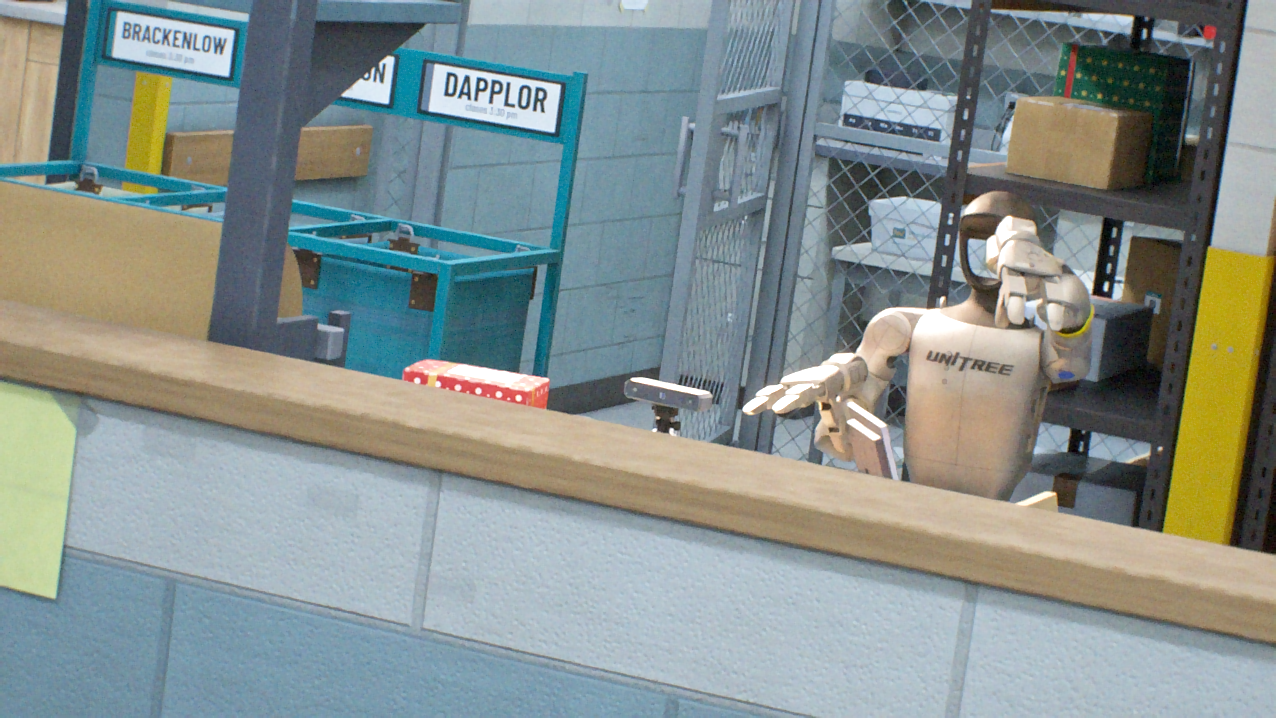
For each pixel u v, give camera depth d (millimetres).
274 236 2957
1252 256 6623
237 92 9426
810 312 12358
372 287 7346
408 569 2714
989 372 5811
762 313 9796
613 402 12172
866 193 12681
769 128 9700
